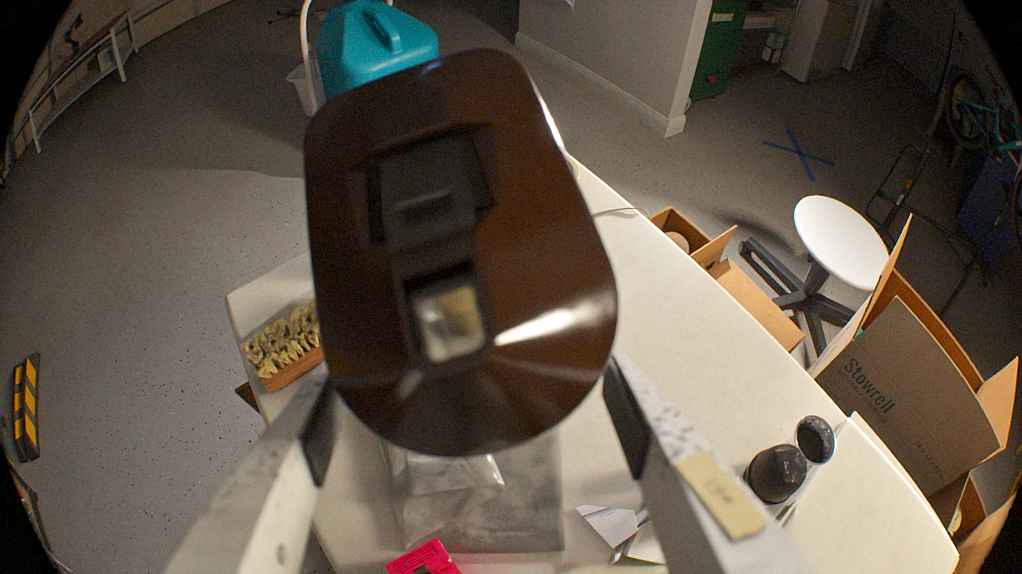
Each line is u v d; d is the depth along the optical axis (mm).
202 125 2204
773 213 1862
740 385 536
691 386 535
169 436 1147
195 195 1817
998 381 553
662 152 2064
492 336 72
